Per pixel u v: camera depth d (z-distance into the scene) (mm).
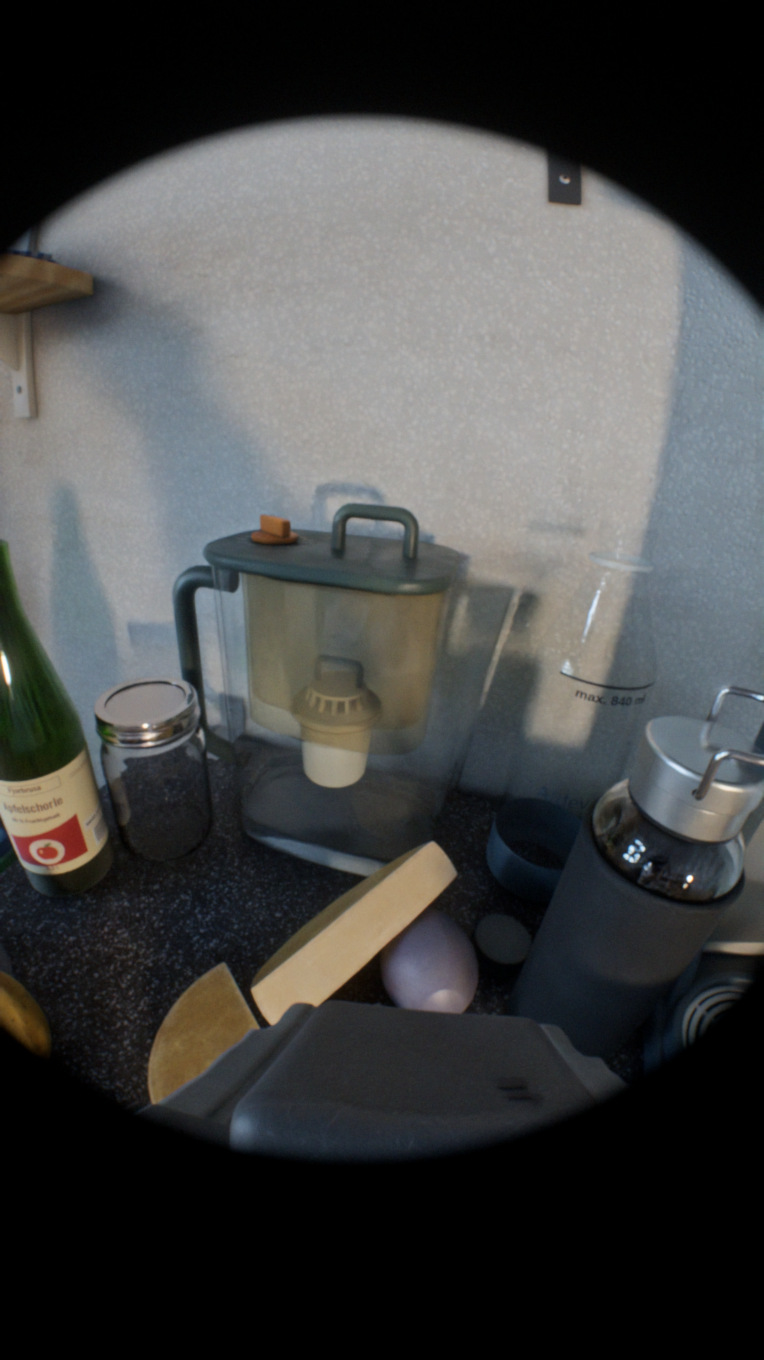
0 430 481
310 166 304
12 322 406
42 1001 238
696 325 276
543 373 320
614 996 180
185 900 323
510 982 278
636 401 308
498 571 382
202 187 330
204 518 445
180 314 378
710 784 140
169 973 271
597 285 287
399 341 340
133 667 547
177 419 415
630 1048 230
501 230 291
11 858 638
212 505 437
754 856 228
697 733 172
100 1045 221
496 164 271
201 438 415
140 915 307
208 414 405
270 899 330
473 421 346
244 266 348
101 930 292
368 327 342
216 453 417
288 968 230
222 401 397
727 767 151
